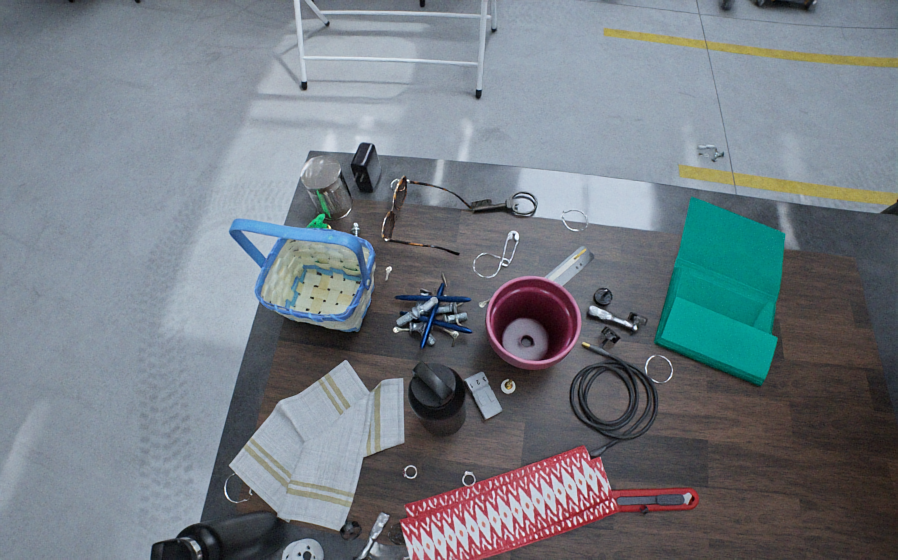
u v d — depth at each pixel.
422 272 0.860
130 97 2.227
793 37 2.169
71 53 2.425
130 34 2.458
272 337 0.826
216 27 2.415
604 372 0.768
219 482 0.725
